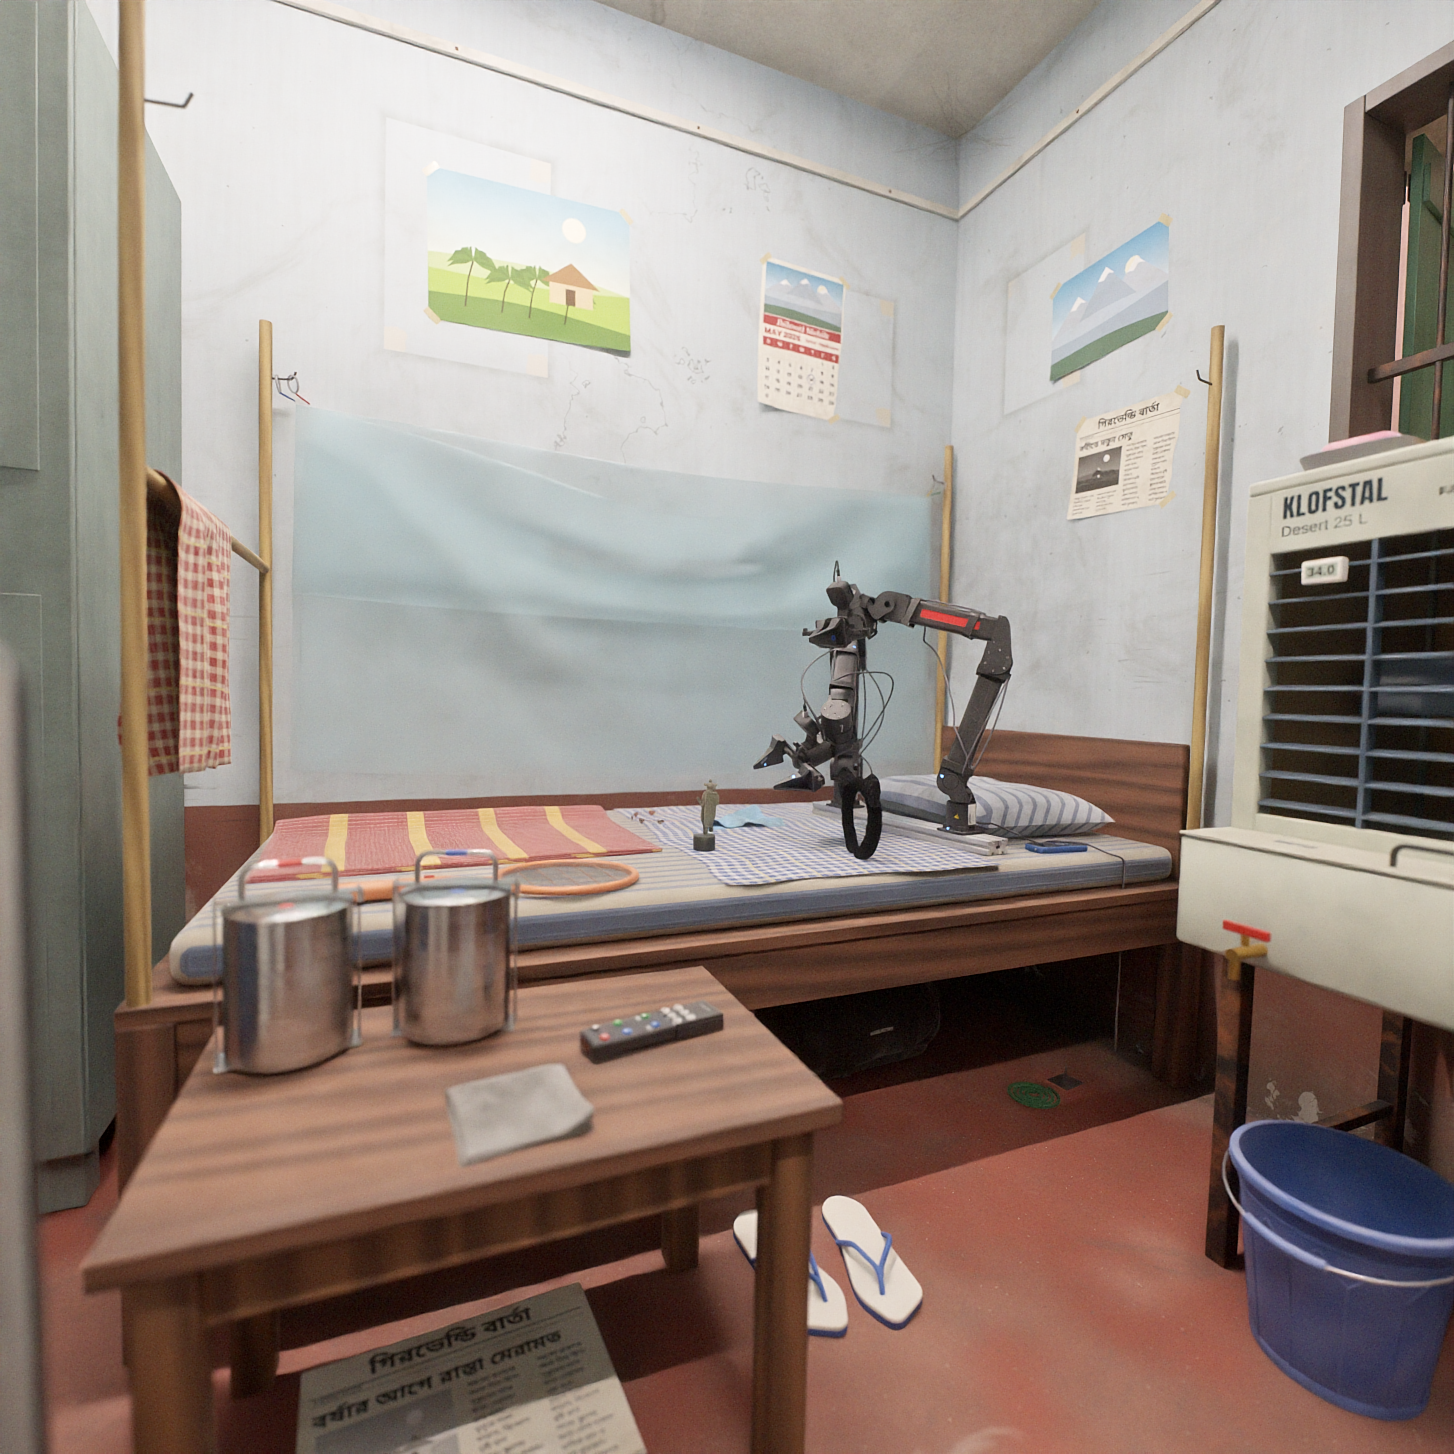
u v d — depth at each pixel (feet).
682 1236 3.486
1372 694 3.061
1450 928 2.517
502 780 6.294
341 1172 2.057
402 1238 2.057
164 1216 1.866
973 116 7.421
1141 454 5.806
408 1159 2.123
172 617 3.428
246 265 5.410
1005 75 6.913
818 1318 3.194
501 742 6.276
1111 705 6.059
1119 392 5.995
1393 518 2.968
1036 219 6.799
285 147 5.464
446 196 5.894
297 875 3.930
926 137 7.586
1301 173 4.746
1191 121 5.427
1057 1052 5.763
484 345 6.065
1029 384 6.878
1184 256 5.482
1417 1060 4.181
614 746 6.652
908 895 4.425
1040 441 6.756
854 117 7.258
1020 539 6.978
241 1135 2.212
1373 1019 4.379
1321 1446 2.716
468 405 6.042
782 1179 2.480
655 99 6.499
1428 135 5.057
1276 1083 4.874
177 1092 2.973
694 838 4.863
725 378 6.880
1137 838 5.659
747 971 3.926
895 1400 2.876
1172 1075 5.271
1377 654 3.060
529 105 6.102
